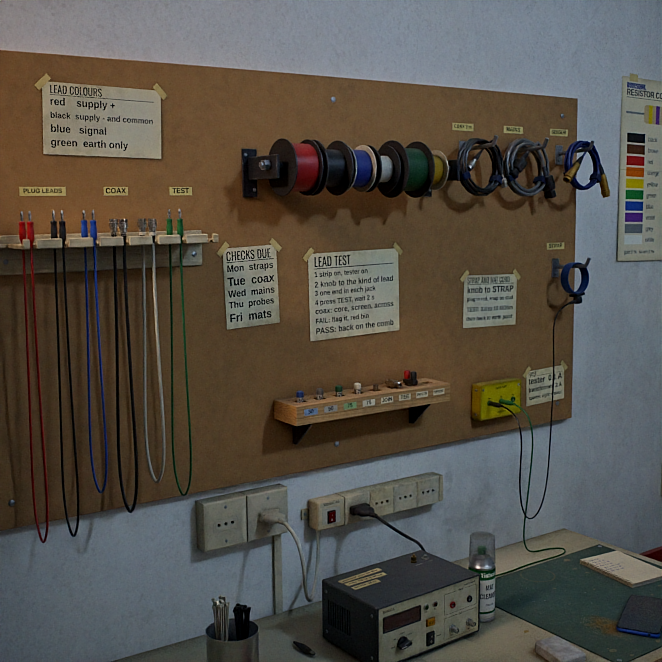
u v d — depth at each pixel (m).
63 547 1.467
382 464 1.822
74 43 1.402
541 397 2.035
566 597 1.754
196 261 1.529
